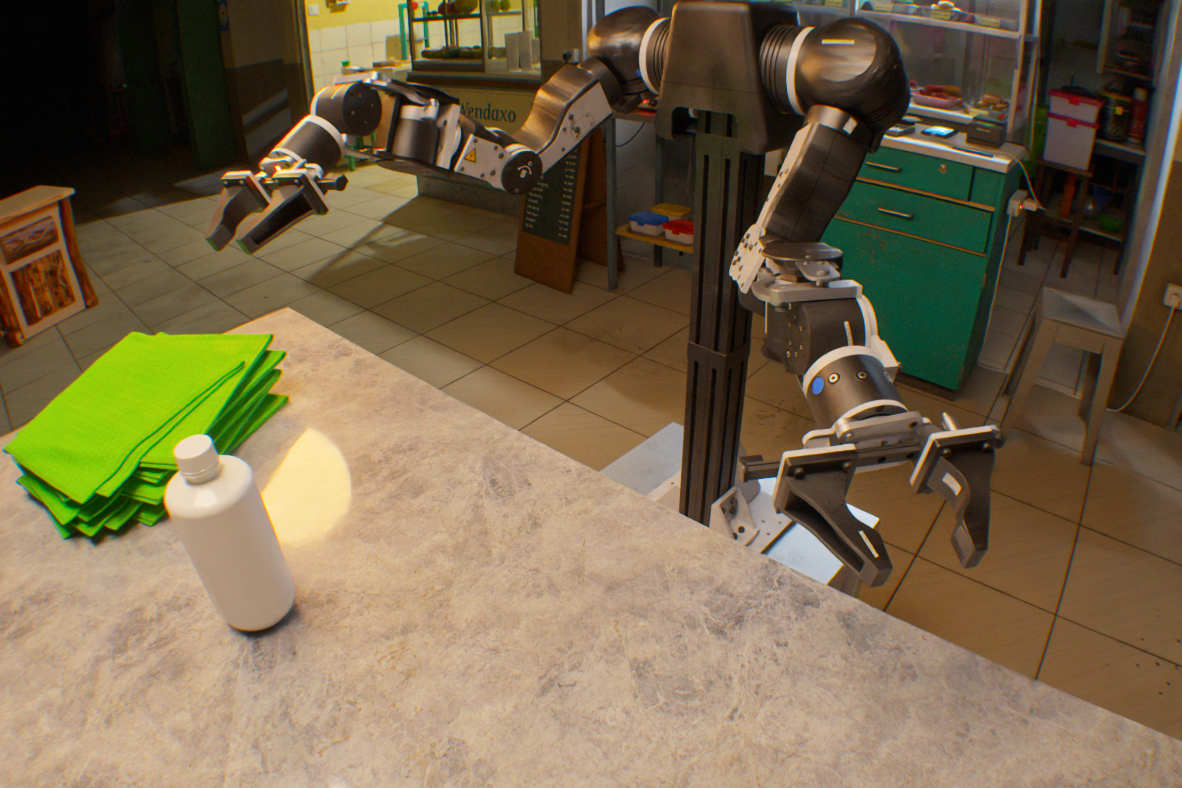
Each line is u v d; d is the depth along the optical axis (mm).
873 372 415
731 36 674
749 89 688
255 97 5827
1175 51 1626
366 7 5192
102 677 445
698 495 1040
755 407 2264
